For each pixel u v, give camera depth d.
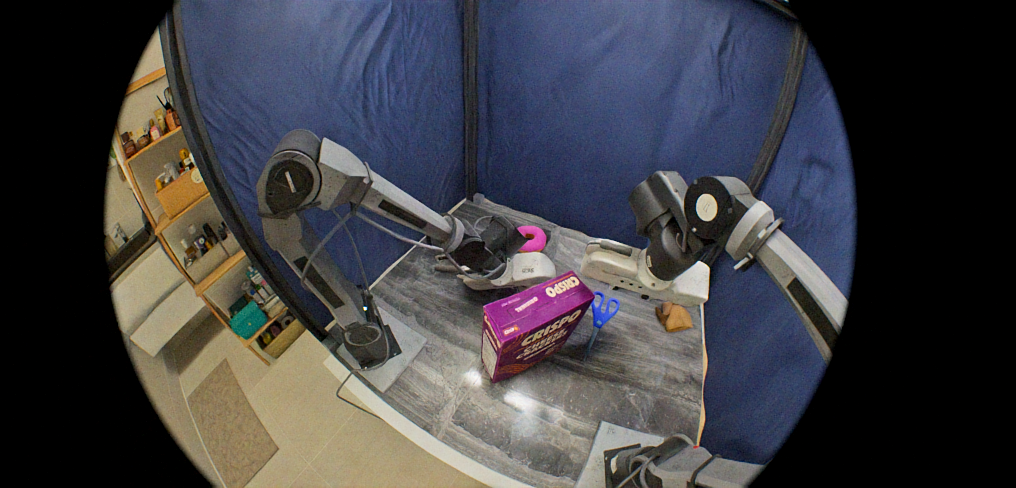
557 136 0.654
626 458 0.239
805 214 0.208
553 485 0.263
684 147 0.476
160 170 0.532
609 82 0.502
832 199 0.140
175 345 0.861
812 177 0.193
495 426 0.358
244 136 0.244
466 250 0.383
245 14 0.164
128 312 0.400
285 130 0.302
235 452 0.552
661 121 0.482
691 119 0.433
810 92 0.172
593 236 0.758
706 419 0.287
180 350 0.866
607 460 0.275
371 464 0.753
